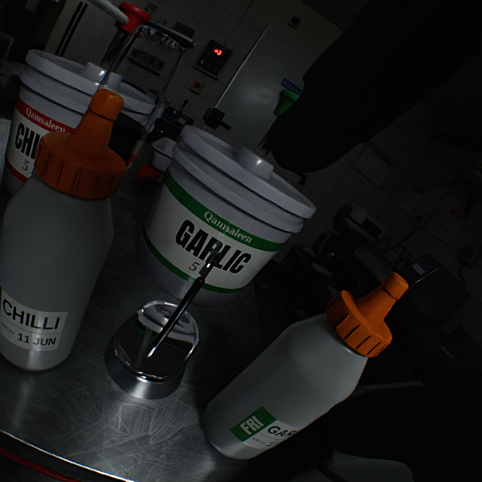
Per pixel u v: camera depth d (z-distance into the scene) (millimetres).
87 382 203
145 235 373
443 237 1886
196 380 272
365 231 2404
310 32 2048
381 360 1259
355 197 2764
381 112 73
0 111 507
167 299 356
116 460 162
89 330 247
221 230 314
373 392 72
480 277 1450
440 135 2328
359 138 83
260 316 2211
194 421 228
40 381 177
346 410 60
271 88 2219
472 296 1453
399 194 2619
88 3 1865
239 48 2132
